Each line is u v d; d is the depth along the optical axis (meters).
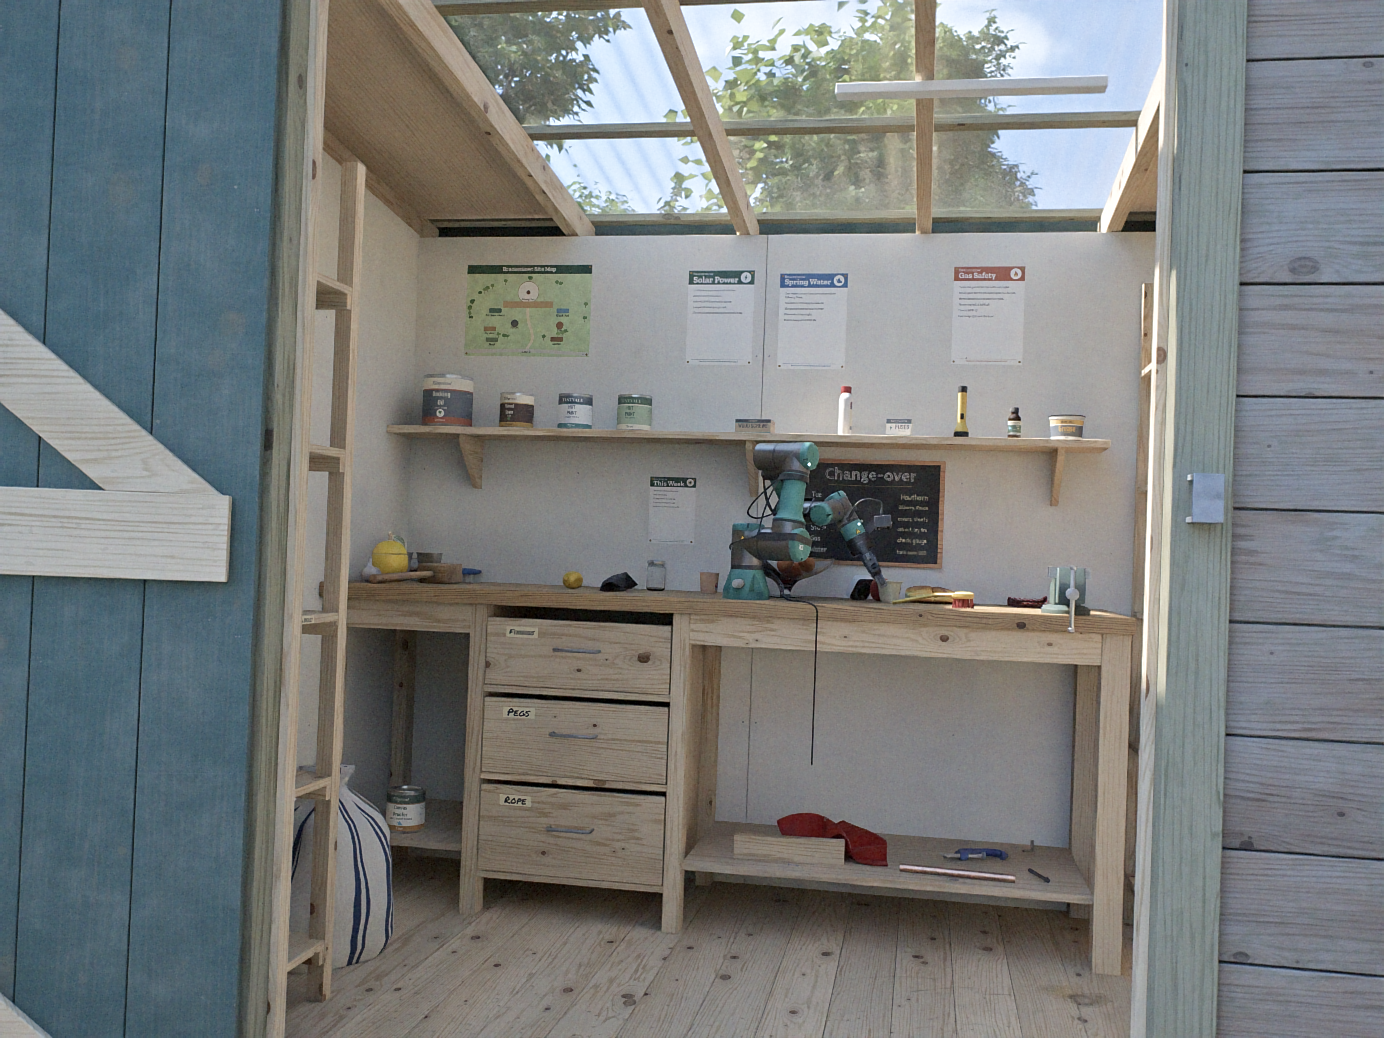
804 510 3.582
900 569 3.891
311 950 2.749
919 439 3.690
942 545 3.861
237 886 1.486
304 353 1.562
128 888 1.478
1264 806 1.323
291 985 2.908
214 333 1.493
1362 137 1.320
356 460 3.792
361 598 3.594
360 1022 2.701
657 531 4.030
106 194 1.488
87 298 1.485
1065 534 3.805
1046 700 3.804
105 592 1.481
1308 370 1.325
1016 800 3.813
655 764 3.425
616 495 4.058
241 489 1.492
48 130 1.485
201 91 1.496
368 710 3.934
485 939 3.298
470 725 3.521
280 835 1.553
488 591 3.489
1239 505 1.334
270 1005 1.550
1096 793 3.233
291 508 1.560
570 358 4.096
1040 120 3.303
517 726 3.498
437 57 2.935
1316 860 1.313
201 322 1.492
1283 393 1.329
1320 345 1.323
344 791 3.126
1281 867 1.319
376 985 2.928
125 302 1.487
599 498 4.068
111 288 1.487
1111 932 3.203
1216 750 1.321
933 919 3.636
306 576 3.510
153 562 1.471
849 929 3.510
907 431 3.751
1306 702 1.317
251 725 1.503
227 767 1.487
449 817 3.871
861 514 3.907
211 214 1.495
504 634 3.511
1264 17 1.341
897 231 4.130
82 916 1.475
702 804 3.912
